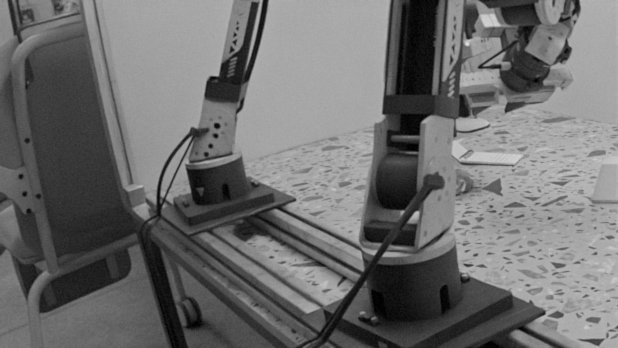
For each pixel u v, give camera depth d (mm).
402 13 724
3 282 3264
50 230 1679
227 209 1128
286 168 1516
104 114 1327
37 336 1691
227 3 1440
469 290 796
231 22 1033
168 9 1364
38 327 1694
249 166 1563
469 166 1415
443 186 736
